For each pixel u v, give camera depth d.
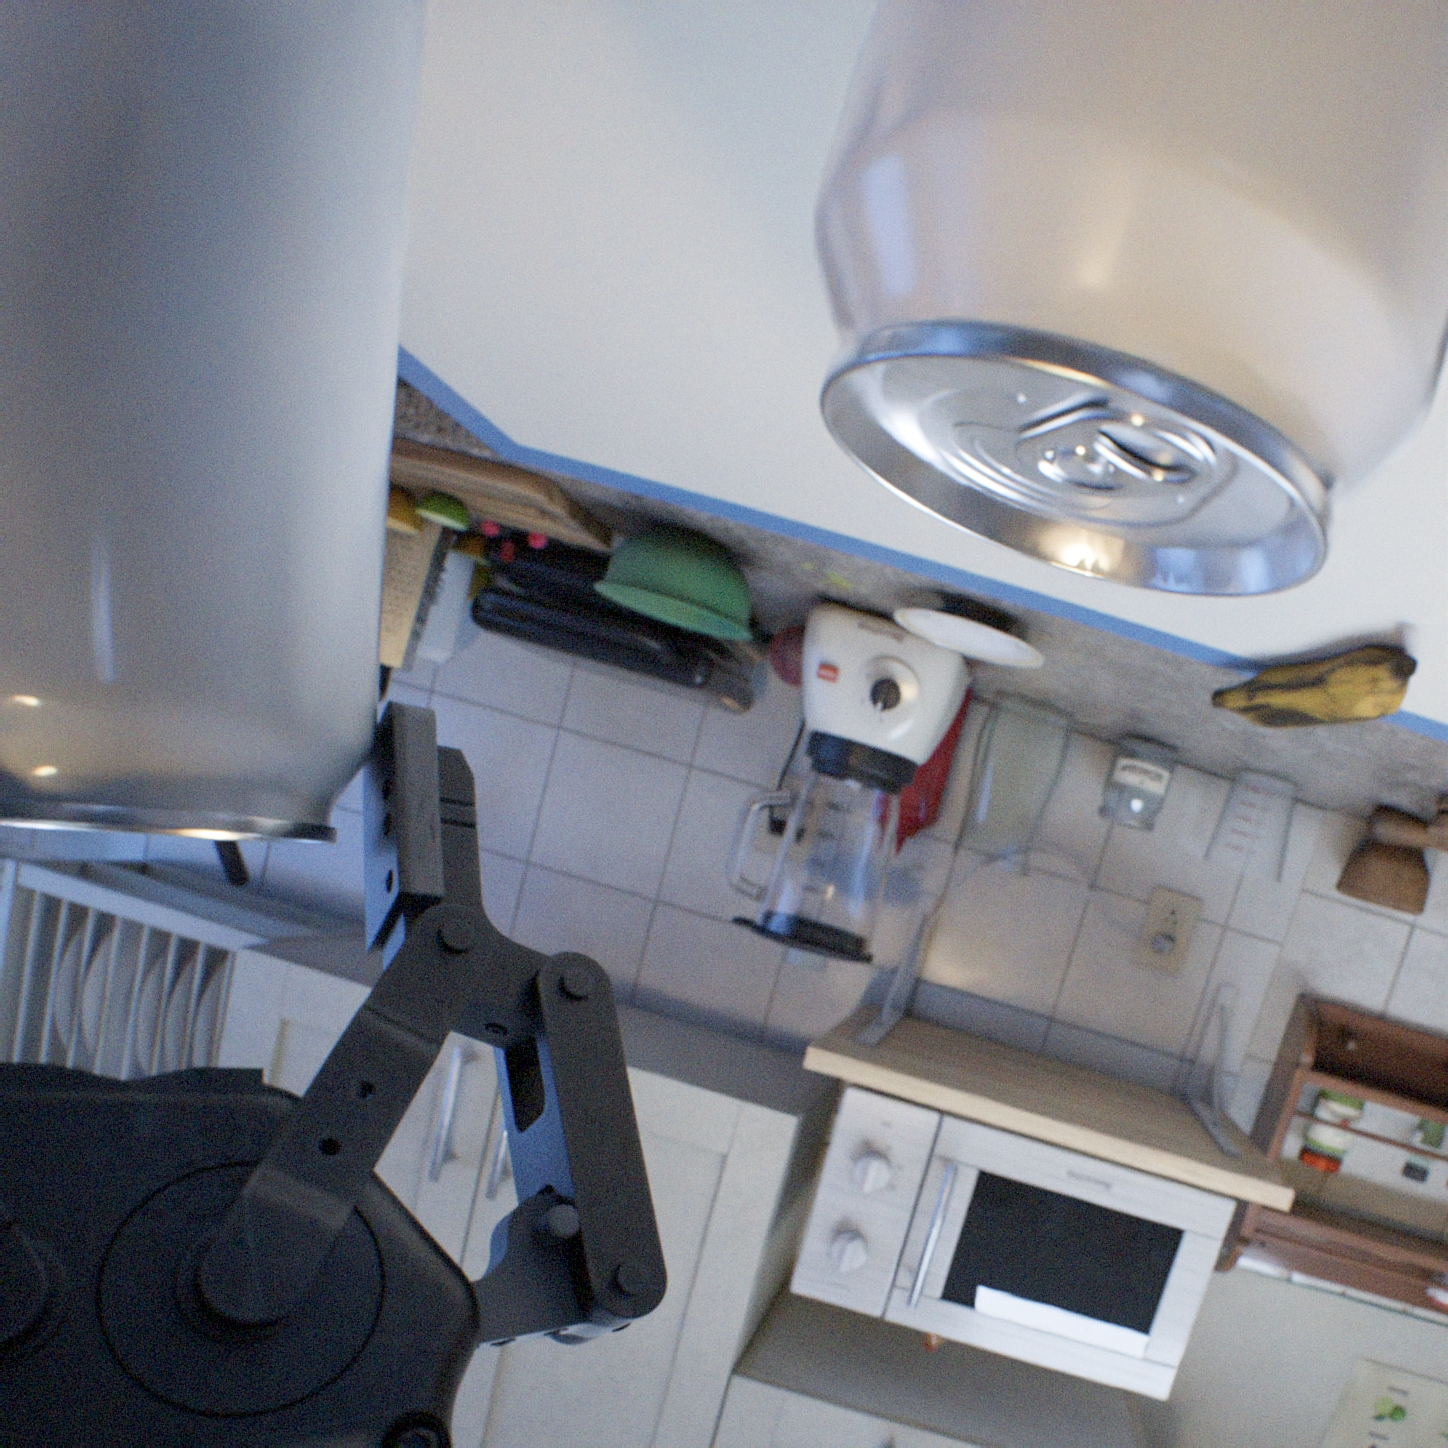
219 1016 1.341
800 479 0.675
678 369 0.542
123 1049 1.393
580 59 0.302
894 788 1.177
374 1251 0.138
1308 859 1.518
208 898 1.427
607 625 1.137
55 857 1.561
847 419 0.112
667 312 0.475
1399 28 0.077
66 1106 0.120
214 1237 0.119
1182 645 0.814
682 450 0.681
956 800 1.516
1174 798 1.509
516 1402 1.336
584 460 0.768
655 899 1.547
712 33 0.277
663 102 0.315
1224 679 0.935
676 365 0.537
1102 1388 1.586
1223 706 0.833
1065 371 0.084
